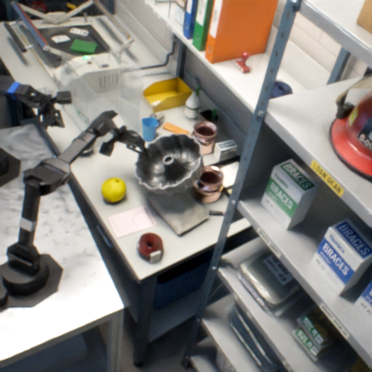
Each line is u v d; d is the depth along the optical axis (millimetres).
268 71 1054
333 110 1201
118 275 2144
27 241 1350
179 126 2100
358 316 1157
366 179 1021
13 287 1389
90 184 1695
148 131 1910
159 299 1995
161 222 1664
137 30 2545
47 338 1362
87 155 1797
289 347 1431
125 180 1760
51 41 2241
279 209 1292
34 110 1892
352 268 1110
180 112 2180
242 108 2039
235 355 1753
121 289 2097
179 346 2214
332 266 1170
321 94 1245
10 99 2517
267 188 1302
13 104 2549
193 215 1692
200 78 2233
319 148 1055
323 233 1337
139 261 1518
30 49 2181
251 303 1506
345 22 879
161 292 1947
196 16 1561
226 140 2128
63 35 2310
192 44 1632
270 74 1051
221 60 1602
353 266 1106
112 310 1484
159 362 2130
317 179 1513
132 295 2091
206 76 2186
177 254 1583
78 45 2266
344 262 1128
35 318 1393
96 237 2259
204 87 2229
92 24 2475
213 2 1504
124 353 2113
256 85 1563
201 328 2316
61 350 1817
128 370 2063
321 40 1567
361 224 1416
